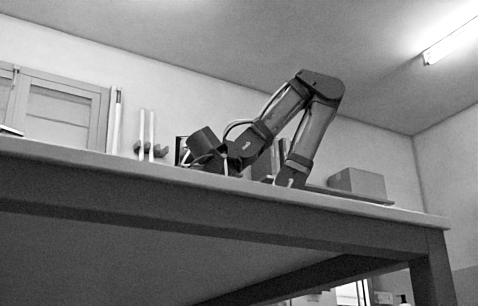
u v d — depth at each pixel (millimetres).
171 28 3022
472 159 3911
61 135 2758
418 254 843
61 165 584
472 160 3910
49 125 2845
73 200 575
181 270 1123
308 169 1147
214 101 3440
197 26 3013
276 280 1216
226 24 3006
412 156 4382
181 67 3391
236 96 3562
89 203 584
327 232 752
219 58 3313
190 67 3394
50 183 569
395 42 3220
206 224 653
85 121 2863
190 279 1218
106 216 606
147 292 1358
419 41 3219
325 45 3224
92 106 2909
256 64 3388
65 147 583
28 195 552
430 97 3859
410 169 4301
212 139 1169
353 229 781
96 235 852
